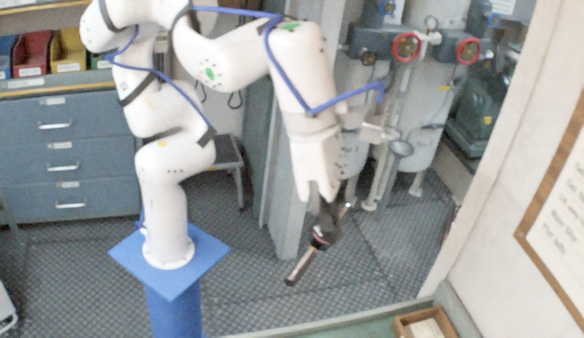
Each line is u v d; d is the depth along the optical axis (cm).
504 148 75.9
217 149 238.9
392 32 186.3
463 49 194.2
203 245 112.9
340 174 67.1
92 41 75.9
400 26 189.8
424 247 243.5
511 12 228.9
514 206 75.2
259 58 59.0
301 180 63.3
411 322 92.9
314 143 60.1
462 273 90.9
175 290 100.7
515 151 74.1
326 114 59.2
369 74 207.5
